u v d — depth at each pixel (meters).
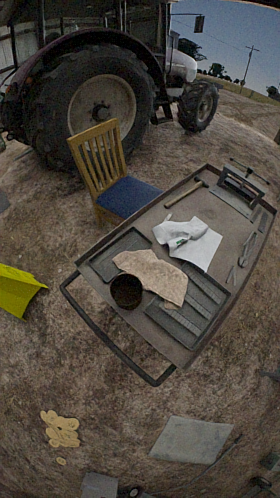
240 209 0.794
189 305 0.562
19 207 1.854
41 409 0.840
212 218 0.761
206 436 0.767
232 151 2.752
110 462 0.630
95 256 0.630
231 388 0.986
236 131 3.516
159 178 2.117
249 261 0.656
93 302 1.342
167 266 0.563
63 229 1.686
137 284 0.558
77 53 0.640
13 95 0.653
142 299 0.575
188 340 0.504
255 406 0.863
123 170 1.382
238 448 0.642
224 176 0.799
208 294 0.581
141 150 2.491
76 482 0.433
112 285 0.506
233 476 0.432
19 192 2.004
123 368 1.096
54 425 0.751
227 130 3.438
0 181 2.190
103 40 0.796
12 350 1.066
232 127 3.670
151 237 0.697
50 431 0.730
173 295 0.545
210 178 0.918
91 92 1.123
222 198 0.825
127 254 0.623
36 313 1.258
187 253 0.633
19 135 1.291
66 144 1.281
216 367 1.091
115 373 1.073
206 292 0.568
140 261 0.595
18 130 1.846
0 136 2.774
